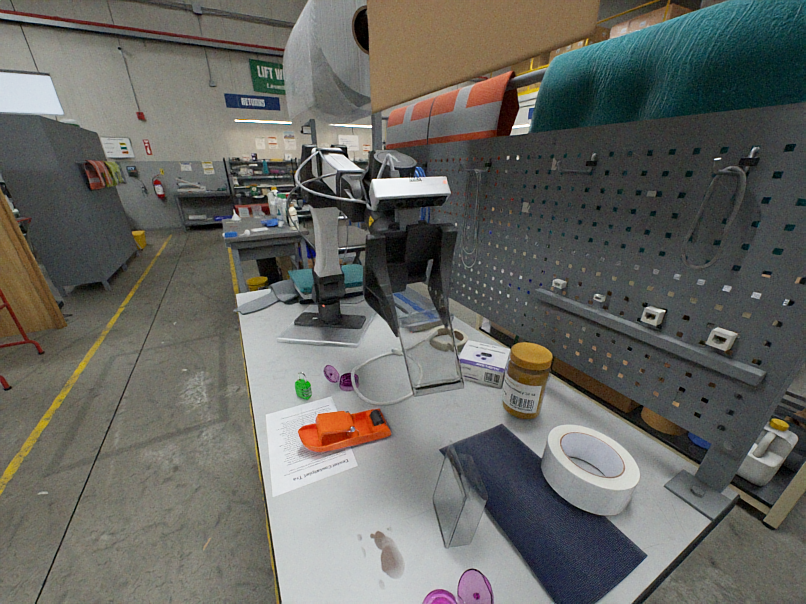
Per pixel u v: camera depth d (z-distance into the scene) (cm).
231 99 723.2
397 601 33.9
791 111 31.5
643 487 45.5
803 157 31.4
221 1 659.0
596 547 38.2
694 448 148.1
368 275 39.8
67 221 343.3
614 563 36.7
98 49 605.4
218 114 722.2
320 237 75.4
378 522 41.4
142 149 684.4
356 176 52.7
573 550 37.4
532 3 29.6
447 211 83.6
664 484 45.4
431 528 40.7
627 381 50.8
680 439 153.0
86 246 357.7
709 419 42.3
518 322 69.0
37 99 599.0
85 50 598.5
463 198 77.0
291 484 46.5
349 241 271.1
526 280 64.9
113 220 444.9
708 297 39.9
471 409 60.4
